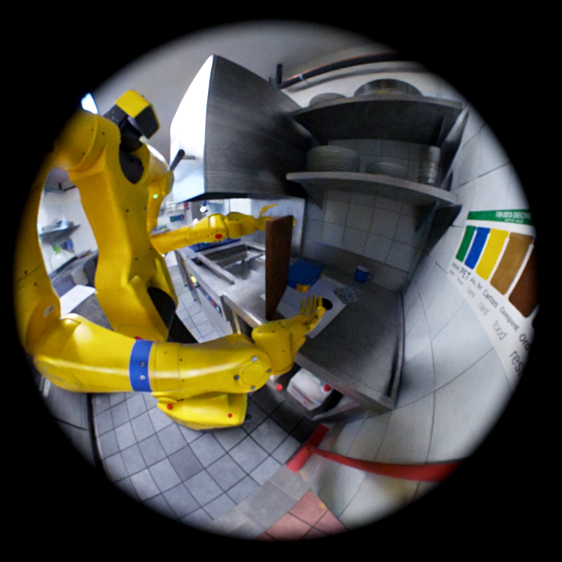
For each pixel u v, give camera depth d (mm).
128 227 178
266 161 474
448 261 239
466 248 155
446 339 159
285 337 234
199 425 459
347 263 831
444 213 284
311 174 475
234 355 177
